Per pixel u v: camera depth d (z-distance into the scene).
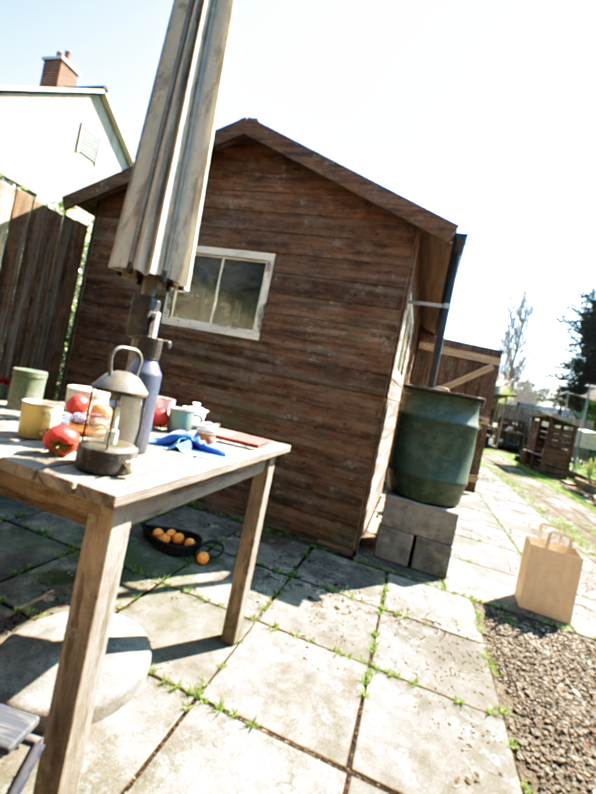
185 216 1.153
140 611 1.527
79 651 0.704
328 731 1.163
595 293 24.181
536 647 1.844
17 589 1.510
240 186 2.862
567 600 2.154
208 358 2.856
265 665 1.377
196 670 1.291
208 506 2.804
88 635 0.702
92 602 0.702
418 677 1.449
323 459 2.579
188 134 1.139
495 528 3.820
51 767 0.707
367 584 2.132
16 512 2.085
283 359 2.697
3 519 2.037
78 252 3.185
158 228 1.103
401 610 1.934
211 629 1.508
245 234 2.831
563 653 1.854
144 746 1.007
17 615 1.374
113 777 0.920
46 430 0.851
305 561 2.256
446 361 5.246
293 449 2.640
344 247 2.619
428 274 3.332
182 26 1.144
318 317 2.640
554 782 1.151
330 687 1.337
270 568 2.085
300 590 1.926
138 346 0.931
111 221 3.176
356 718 1.237
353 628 1.703
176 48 1.141
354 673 1.427
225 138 2.750
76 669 0.704
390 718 1.258
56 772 0.704
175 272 1.149
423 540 2.441
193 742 1.045
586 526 4.761
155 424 1.283
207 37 1.151
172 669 1.274
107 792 0.887
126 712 1.091
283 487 2.646
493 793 1.074
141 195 1.126
